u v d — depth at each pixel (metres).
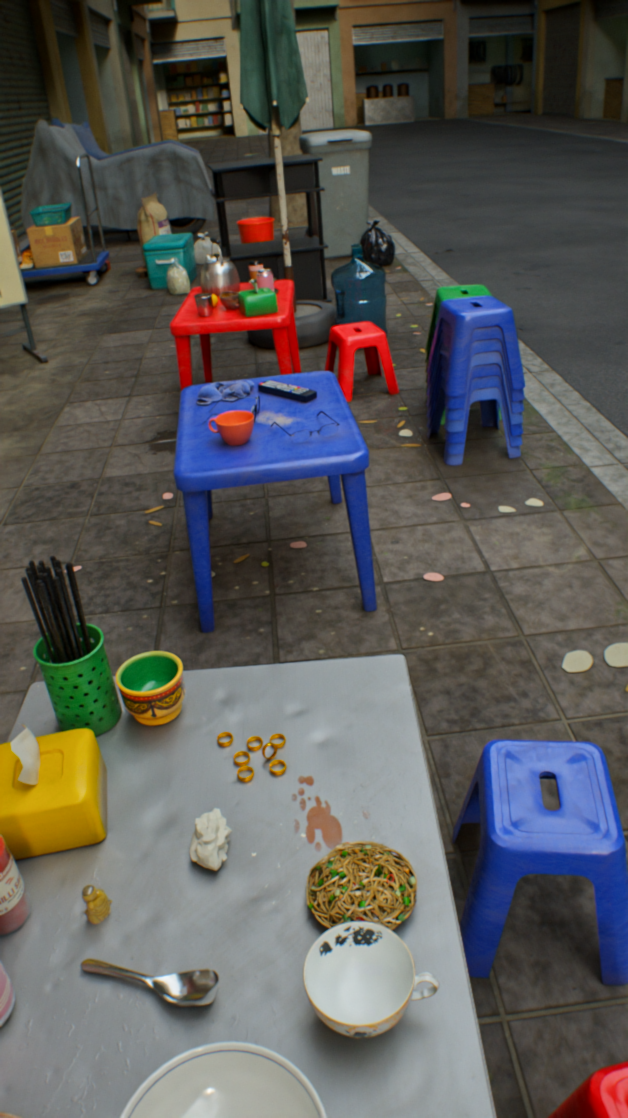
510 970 1.216
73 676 1.013
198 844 0.872
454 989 0.736
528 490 2.580
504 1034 1.133
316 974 0.726
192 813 0.945
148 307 5.204
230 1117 0.637
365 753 1.008
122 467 2.990
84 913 0.820
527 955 1.235
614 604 2.013
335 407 2.120
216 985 0.728
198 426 2.079
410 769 0.979
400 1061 0.683
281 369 3.088
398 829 0.902
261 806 0.946
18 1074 0.694
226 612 2.116
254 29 3.485
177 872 0.874
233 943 0.795
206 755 1.026
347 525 2.470
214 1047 0.640
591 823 1.127
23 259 5.990
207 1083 0.647
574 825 1.127
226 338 4.399
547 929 1.270
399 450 2.925
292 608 2.108
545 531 2.351
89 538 2.531
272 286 3.197
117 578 2.308
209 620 2.025
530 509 2.470
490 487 2.618
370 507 2.561
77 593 0.997
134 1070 0.692
